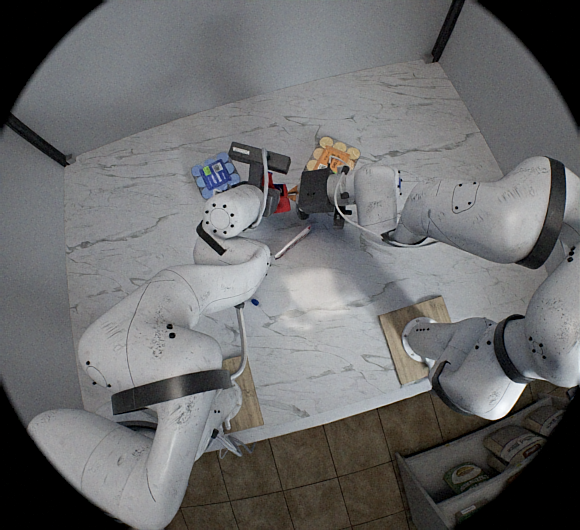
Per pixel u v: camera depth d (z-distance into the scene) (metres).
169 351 0.236
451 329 0.547
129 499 0.187
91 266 0.878
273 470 1.376
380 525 1.270
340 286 0.818
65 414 0.231
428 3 0.754
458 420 1.376
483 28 0.709
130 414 0.396
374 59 0.959
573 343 0.199
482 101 0.852
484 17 0.677
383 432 1.390
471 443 1.231
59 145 0.904
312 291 0.819
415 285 0.806
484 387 0.352
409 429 1.384
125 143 0.982
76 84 0.715
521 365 0.319
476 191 0.282
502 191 0.258
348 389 0.752
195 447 0.240
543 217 0.239
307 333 0.793
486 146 0.897
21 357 0.611
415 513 1.159
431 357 0.634
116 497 0.186
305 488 1.345
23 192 0.752
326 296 0.814
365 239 0.846
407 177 0.885
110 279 0.864
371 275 0.820
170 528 1.311
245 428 0.733
